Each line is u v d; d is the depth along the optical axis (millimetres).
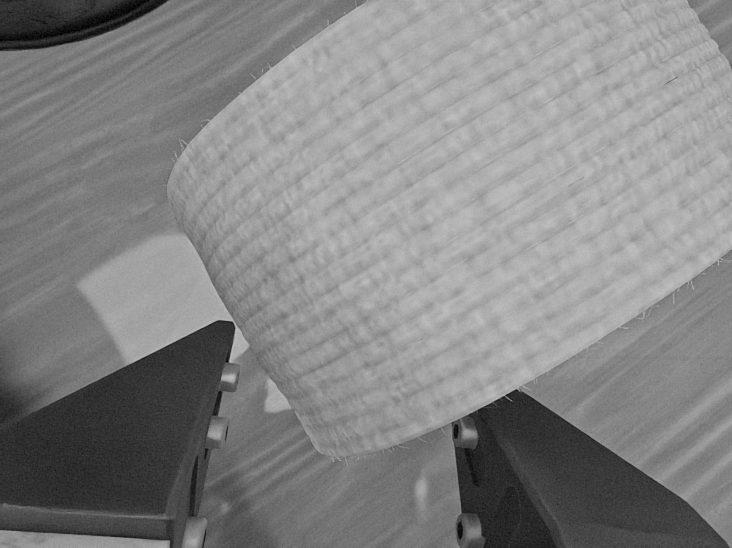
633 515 81
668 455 229
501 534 91
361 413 107
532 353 95
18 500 64
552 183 94
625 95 98
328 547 209
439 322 97
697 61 109
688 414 233
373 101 97
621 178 96
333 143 98
